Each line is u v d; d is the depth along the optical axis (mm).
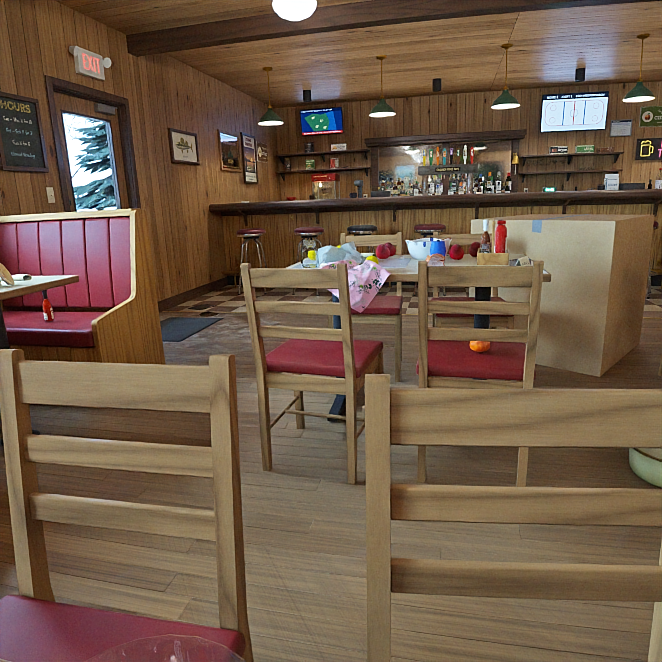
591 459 2019
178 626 730
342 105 8280
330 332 1789
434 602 1334
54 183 3772
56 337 2689
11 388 773
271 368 1972
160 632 719
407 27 4699
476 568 610
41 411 2735
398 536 1610
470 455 2100
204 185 6147
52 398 767
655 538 1531
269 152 8335
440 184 8145
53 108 3708
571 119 7462
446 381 1816
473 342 1931
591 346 2921
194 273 5962
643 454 1789
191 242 5872
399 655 1177
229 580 731
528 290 3125
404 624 1267
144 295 3055
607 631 1207
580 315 2929
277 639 1236
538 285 1591
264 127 8080
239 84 6709
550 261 2988
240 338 4097
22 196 3481
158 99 5106
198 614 1321
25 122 3460
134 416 2629
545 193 5360
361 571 1462
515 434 585
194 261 5954
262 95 7467
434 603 1330
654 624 610
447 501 604
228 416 704
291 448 2226
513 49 5496
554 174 7829
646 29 4828
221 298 5901
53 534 1671
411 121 8105
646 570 586
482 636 1218
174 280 5525
